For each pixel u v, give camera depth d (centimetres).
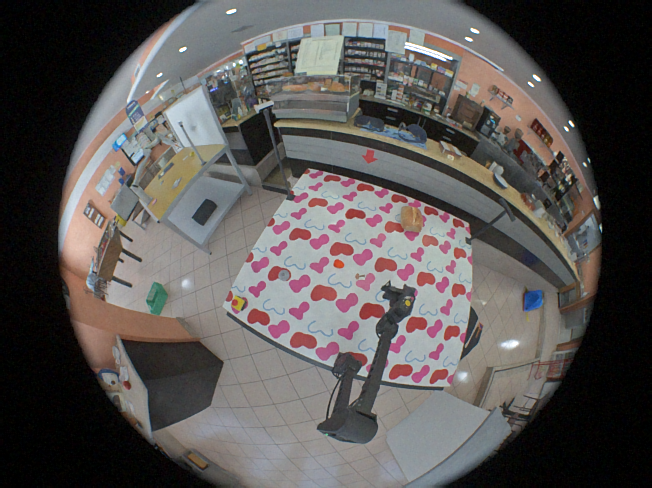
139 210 165.6
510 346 91.6
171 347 73.1
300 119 107.4
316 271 89.6
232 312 77.3
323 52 55.9
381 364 34.6
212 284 152.4
